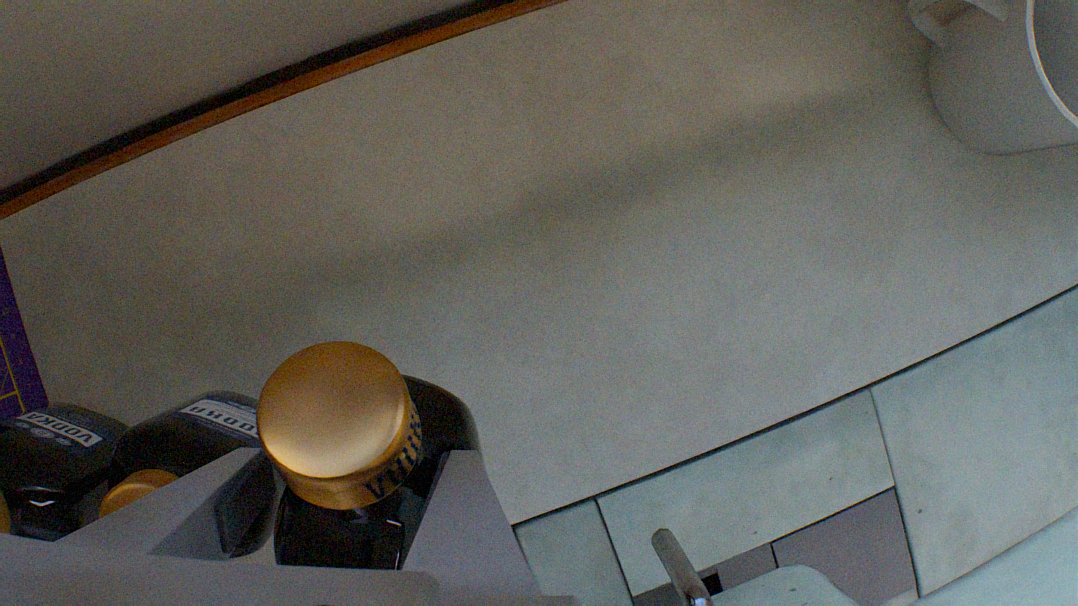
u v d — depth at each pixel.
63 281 0.367
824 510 0.392
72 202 0.366
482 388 0.382
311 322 0.376
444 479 0.174
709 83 0.388
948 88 0.376
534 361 0.383
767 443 0.390
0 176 0.355
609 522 0.385
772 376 0.392
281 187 0.374
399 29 0.398
